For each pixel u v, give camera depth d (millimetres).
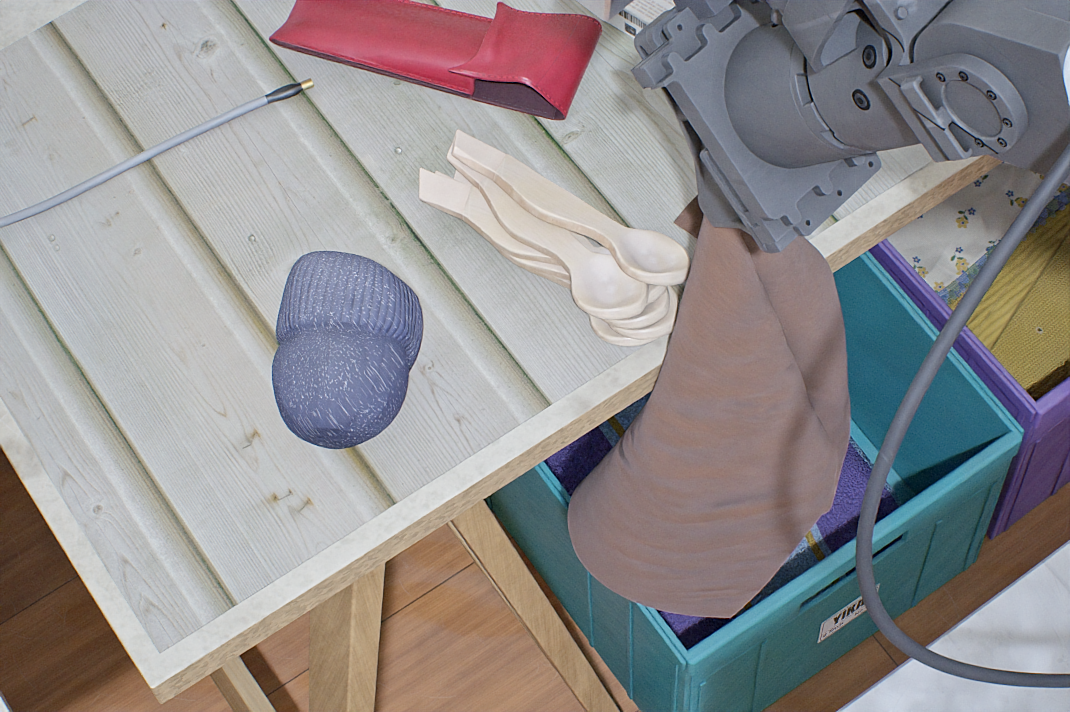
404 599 1758
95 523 965
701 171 872
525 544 1741
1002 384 1562
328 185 1051
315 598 957
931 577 1691
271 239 1037
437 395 990
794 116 753
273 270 1028
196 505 967
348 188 1050
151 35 1105
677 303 992
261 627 946
